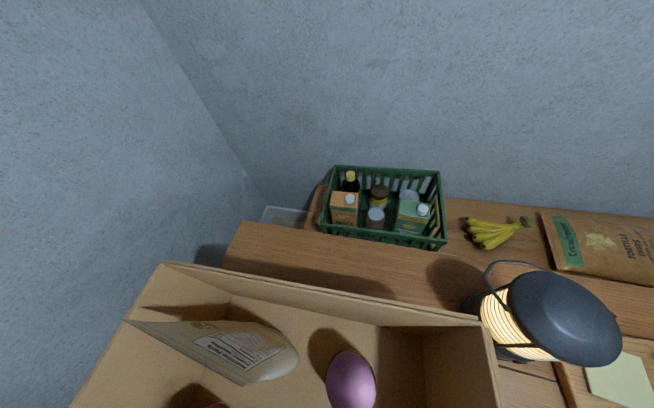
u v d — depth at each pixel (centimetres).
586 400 26.8
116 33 53.1
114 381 23.2
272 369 22.4
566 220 66.3
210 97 77.6
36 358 46.7
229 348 22.0
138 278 65.7
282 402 32.6
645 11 37.2
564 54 44.3
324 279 42.8
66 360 51.6
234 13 53.6
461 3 42.1
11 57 38.9
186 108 74.4
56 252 47.6
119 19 53.4
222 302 40.4
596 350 19.6
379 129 70.4
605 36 40.8
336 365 26.0
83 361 54.9
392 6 45.0
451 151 70.3
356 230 64.5
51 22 42.9
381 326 36.0
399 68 54.2
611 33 40.3
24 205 42.4
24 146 41.6
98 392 21.8
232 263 48.3
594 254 58.8
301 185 109.6
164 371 29.2
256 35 56.5
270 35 55.6
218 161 92.4
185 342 21.0
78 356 53.7
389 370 32.7
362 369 25.4
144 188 64.1
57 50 44.1
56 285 48.3
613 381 27.0
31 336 45.5
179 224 77.4
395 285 40.0
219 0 52.1
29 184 42.7
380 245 45.0
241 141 93.3
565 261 60.7
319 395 32.4
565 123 54.8
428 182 84.6
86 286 53.6
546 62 46.0
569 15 39.8
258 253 48.7
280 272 45.2
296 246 48.1
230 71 67.0
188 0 53.8
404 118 65.0
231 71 66.9
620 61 43.0
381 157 80.2
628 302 33.0
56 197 46.6
